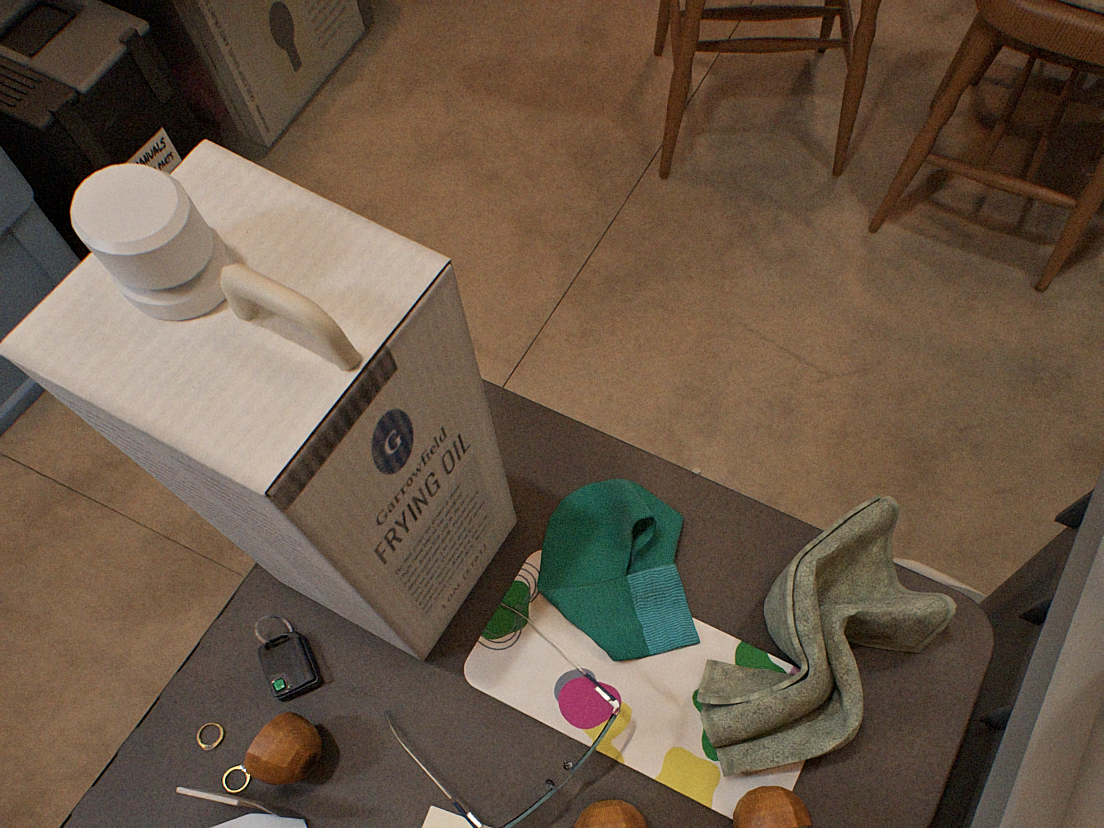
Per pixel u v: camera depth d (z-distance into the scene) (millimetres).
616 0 1747
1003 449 1380
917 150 1367
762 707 448
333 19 1610
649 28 1720
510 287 1493
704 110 1645
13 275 1267
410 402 328
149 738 497
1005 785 436
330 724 501
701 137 1621
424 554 423
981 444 1383
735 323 1468
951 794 579
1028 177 1361
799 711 456
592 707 501
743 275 1506
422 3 1738
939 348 1451
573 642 516
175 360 287
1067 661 446
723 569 538
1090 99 1651
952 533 1325
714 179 1585
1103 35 1099
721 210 1558
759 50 1472
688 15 1324
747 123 1634
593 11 1735
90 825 479
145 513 1329
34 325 291
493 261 1513
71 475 1351
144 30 1281
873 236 1538
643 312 1475
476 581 530
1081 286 1497
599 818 432
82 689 1227
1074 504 565
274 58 1518
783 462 1369
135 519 1325
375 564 374
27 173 1371
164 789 487
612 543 540
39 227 1261
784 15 1496
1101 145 1561
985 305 1483
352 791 487
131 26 1274
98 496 1339
